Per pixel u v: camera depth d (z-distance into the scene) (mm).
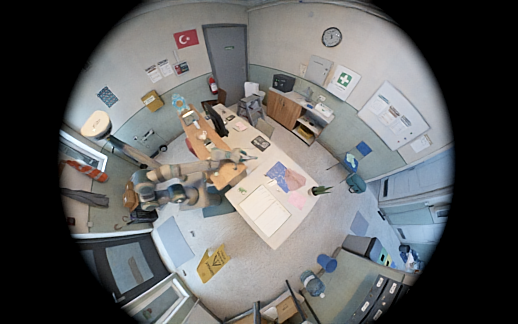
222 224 1311
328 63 824
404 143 530
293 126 1965
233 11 608
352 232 1153
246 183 885
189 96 1645
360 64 537
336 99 1173
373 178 1248
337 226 1249
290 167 966
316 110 1392
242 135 1147
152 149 1720
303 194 840
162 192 403
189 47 863
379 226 1081
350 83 770
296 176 906
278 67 1513
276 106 1939
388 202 1061
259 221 726
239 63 1740
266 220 730
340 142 1607
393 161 782
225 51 1310
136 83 675
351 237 1029
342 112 1230
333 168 1784
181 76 1203
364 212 1299
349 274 518
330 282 608
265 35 1050
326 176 1700
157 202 358
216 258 877
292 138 2110
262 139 1087
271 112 2195
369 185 1575
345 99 980
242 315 478
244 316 467
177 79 1193
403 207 689
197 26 614
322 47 721
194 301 538
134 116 978
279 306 521
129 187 933
